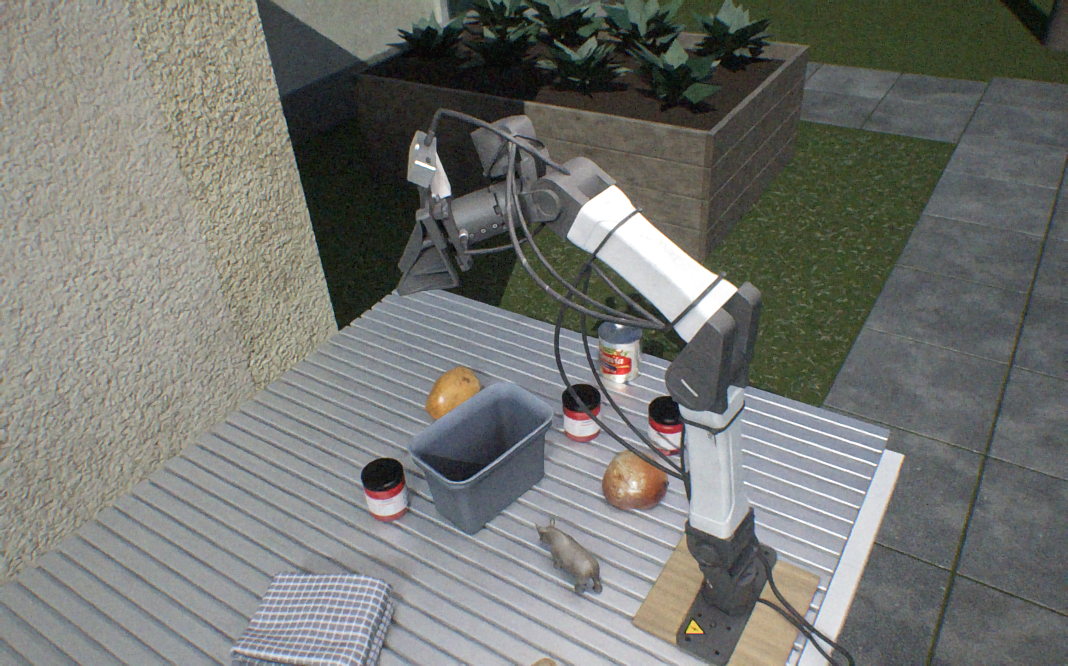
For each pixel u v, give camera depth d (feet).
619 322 2.801
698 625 3.469
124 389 4.548
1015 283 10.534
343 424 4.816
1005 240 11.394
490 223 3.111
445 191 3.077
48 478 4.306
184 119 4.403
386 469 4.075
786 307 10.462
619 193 2.933
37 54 3.688
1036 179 12.785
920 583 7.001
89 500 4.554
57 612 3.869
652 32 13.015
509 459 3.887
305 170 14.992
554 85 12.960
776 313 10.370
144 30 4.079
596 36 14.818
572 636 3.545
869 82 16.639
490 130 2.894
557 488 4.247
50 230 3.956
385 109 13.325
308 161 15.321
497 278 11.501
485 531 4.046
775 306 10.496
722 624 3.466
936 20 19.704
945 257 11.144
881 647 6.545
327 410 4.880
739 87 12.337
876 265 11.119
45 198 3.894
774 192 13.030
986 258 11.056
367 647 3.345
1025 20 19.245
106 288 4.289
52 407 4.216
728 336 2.711
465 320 5.553
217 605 3.793
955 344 9.606
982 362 9.305
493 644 3.533
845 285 10.778
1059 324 9.778
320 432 4.731
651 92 12.416
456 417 4.100
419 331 5.483
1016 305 10.148
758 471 4.255
